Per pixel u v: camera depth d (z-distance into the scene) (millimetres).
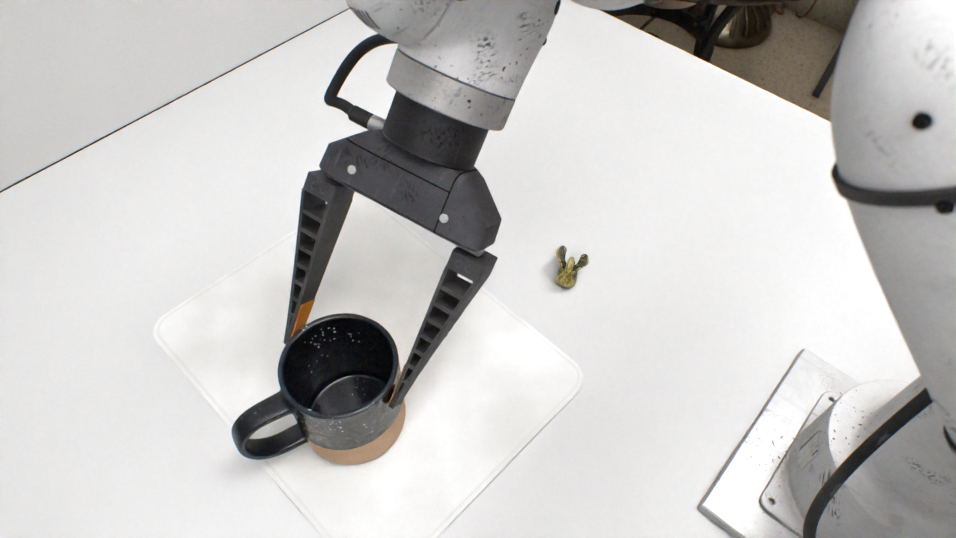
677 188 710
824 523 462
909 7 168
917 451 393
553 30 881
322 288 607
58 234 637
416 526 483
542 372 564
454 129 374
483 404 544
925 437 385
